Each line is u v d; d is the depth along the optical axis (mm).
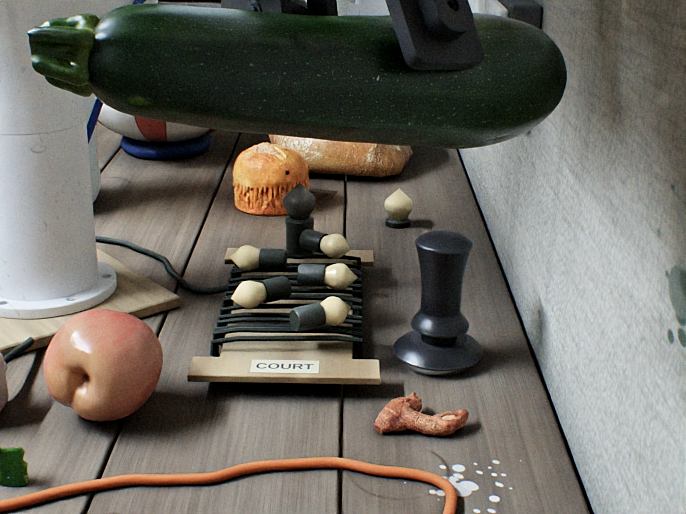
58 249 840
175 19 294
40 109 794
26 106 789
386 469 647
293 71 309
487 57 351
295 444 684
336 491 634
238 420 712
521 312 894
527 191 875
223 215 1123
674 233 482
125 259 995
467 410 731
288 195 934
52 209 826
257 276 876
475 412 728
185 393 747
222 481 642
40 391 746
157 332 846
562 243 731
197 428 702
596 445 622
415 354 780
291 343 783
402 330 854
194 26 295
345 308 773
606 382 602
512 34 363
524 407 736
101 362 666
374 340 835
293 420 714
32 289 844
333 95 319
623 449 562
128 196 1181
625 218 567
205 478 635
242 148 1385
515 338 843
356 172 1234
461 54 333
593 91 647
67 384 678
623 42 578
